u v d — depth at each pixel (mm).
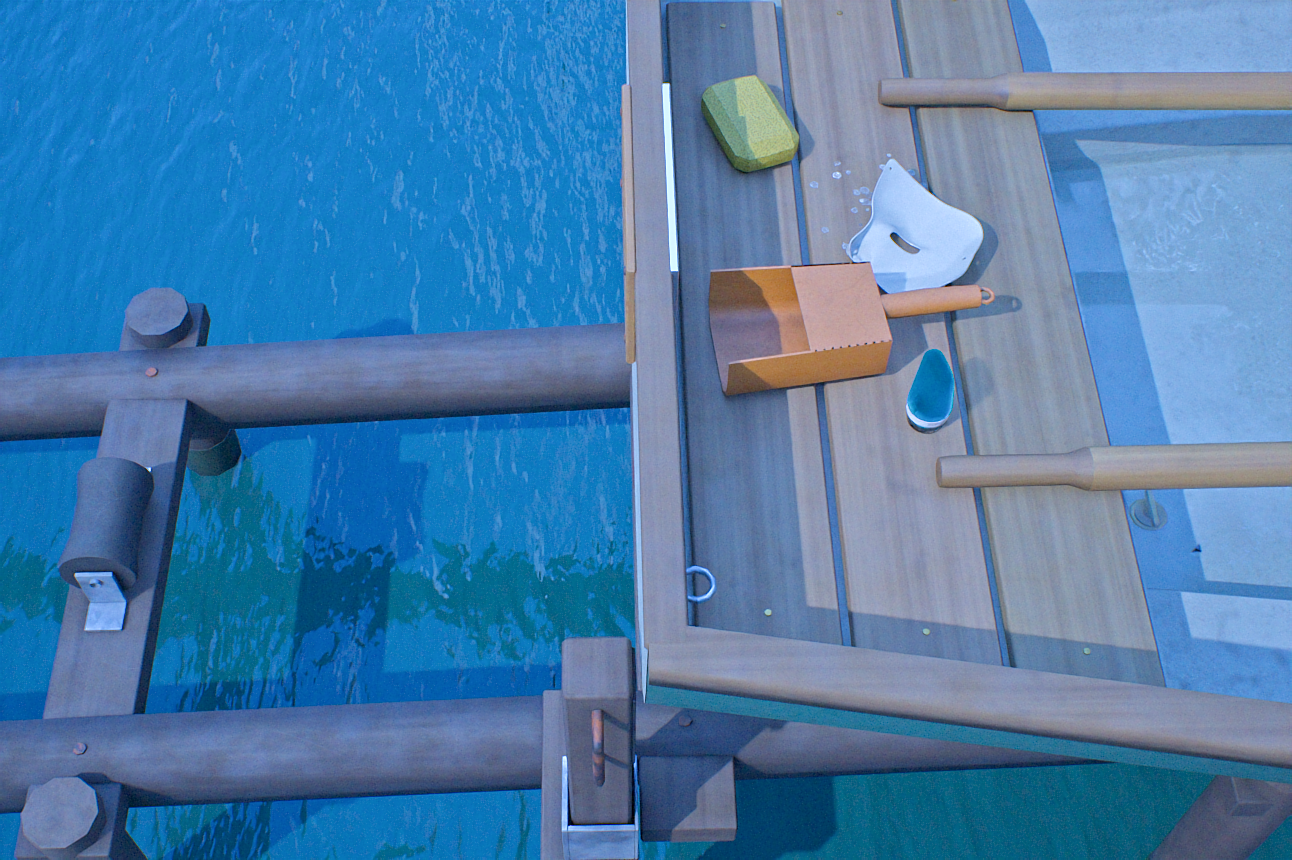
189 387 2332
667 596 1316
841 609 1528
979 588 1518
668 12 1983
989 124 1873
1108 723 1262
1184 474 1552
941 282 1704
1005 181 1821
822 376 1623
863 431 1621
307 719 2017
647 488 1377
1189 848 2090
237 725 2019
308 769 1979
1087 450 1560
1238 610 1630
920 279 1726
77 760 2005
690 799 1930
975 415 1634
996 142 1857
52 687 2066
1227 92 1856
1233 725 1262
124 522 2102
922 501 1573
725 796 1933
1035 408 1639
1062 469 1554
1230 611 1630
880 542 1546
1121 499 1578
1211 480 1557
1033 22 2111
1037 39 2115
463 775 1999
